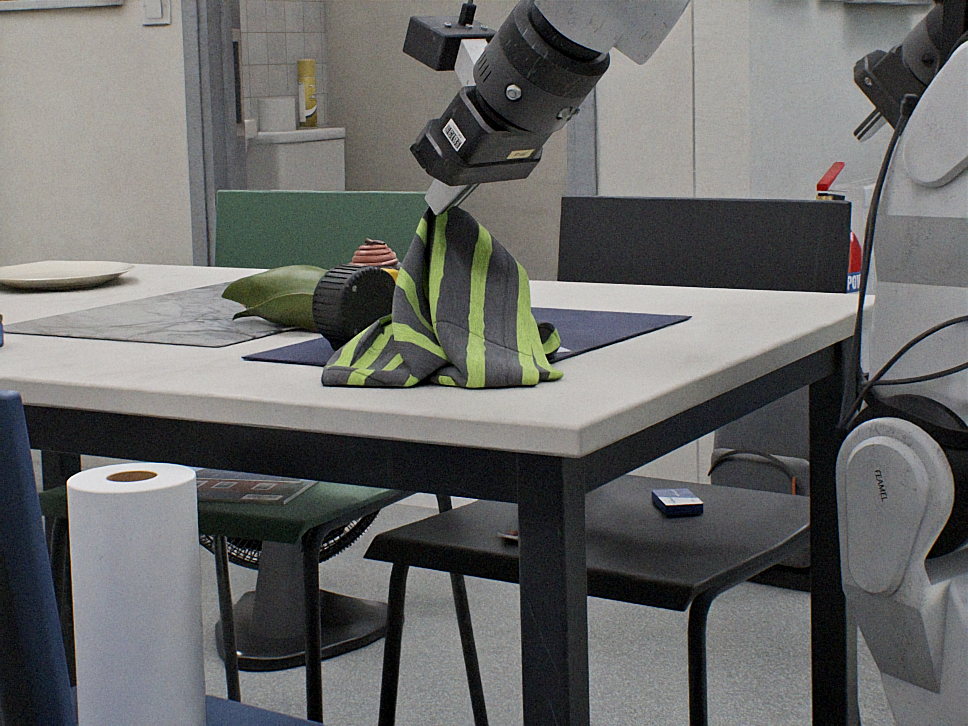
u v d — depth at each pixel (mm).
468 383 1443
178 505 1402
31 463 1036
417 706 2794
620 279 2333
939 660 1575
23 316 1961
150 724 1403
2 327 1743
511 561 1976
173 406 1485
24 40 4494
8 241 4601
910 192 1521
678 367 1524
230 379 1527
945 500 1514
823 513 1927
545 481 1348
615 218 2340
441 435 1355
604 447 1425
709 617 3195
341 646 3043
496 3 5579
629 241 2327
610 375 1494
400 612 2104
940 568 1590
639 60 1379
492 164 1474
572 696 1368
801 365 1812
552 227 5570
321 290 1610
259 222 2638
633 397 1395
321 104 5908
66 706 1066
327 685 2900
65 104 4450
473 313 1508
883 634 1597
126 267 2276
